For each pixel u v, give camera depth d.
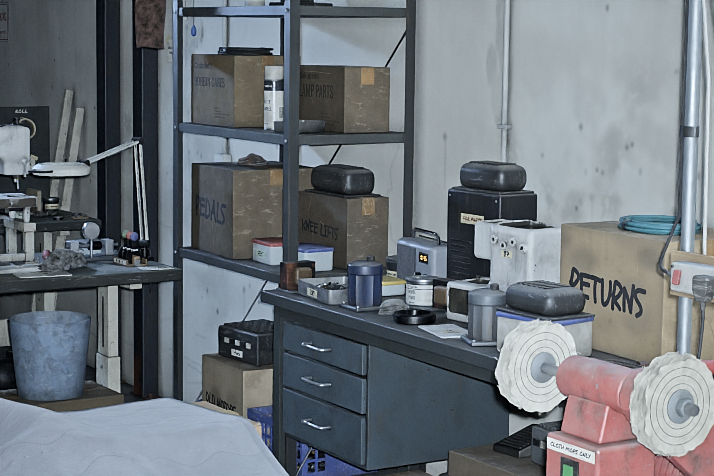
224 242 5.648
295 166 5.178
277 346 5.056
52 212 7.239
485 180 4.759
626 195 4.544
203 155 6.764
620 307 4.062
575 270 4.219
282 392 5.108
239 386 5.675
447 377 4.789
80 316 5.699
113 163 7.467
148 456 3.770
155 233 7.172
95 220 7.099
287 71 5.141
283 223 5.213
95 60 7.676
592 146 4.657
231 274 6.604
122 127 7.450
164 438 3.840
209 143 6.712
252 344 5.719
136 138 5.771
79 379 5.575
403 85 5.468
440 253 4.939
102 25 7.394
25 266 5.553
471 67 5.135
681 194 2.952
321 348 4.834
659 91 4.409
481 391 4.857
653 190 4.450
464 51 5.162
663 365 2.448
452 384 4.801
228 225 5.612
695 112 2.913
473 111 5.137
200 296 6.855
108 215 7.481
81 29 7.801
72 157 7.811
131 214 7.414
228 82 5.587
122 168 7.474
